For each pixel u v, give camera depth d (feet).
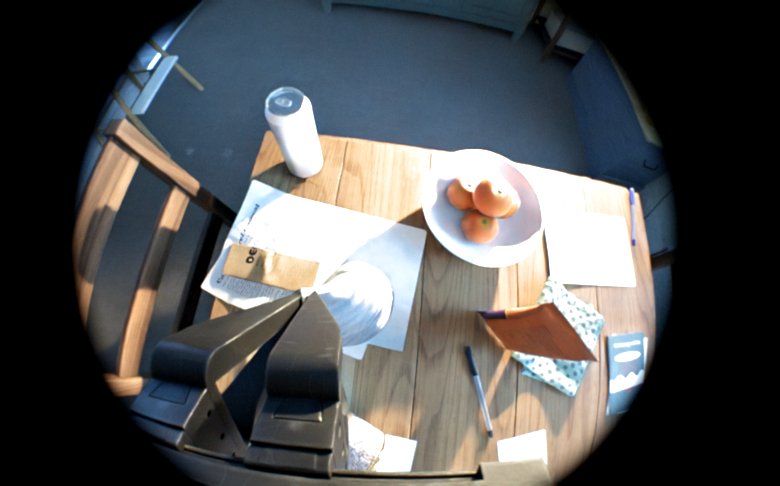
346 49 5.397
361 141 1.827
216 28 5.545
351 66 5.233
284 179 1.606
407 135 4.750
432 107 4.993
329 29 5.601
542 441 1.221
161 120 4.627
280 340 0.255
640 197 4.655
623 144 3.940
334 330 0.279
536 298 1.462
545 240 1.576
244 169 4.367
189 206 4.113
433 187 1.540
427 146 4.699
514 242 1.483
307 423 0.191
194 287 1.756
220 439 0.226
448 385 1.301
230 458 0.173
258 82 4.992
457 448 1.207
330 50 5.366
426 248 1.519
